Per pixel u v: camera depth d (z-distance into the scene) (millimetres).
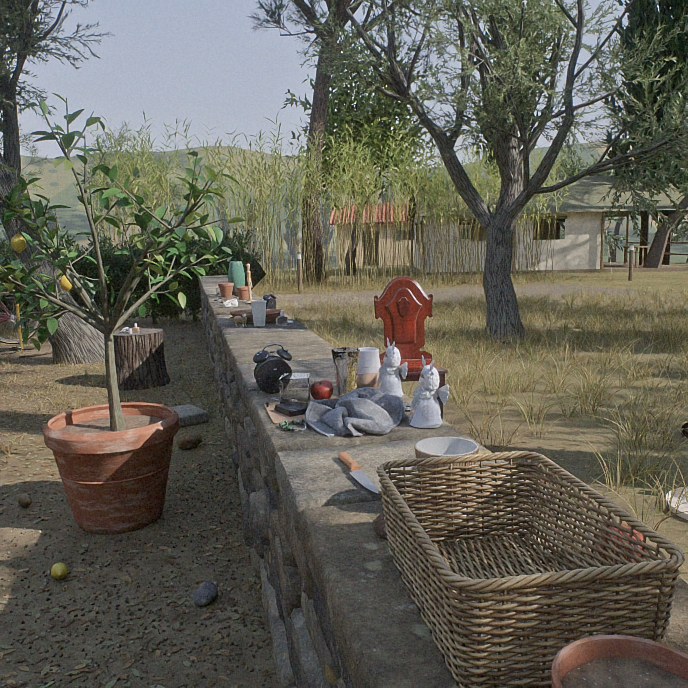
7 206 2610
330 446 1474
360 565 907
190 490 3181
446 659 668
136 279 2673
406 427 1579
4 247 9871
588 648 547
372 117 22604
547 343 7120
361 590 842
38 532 2747
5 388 5650
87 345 6832
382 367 1868
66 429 2838
